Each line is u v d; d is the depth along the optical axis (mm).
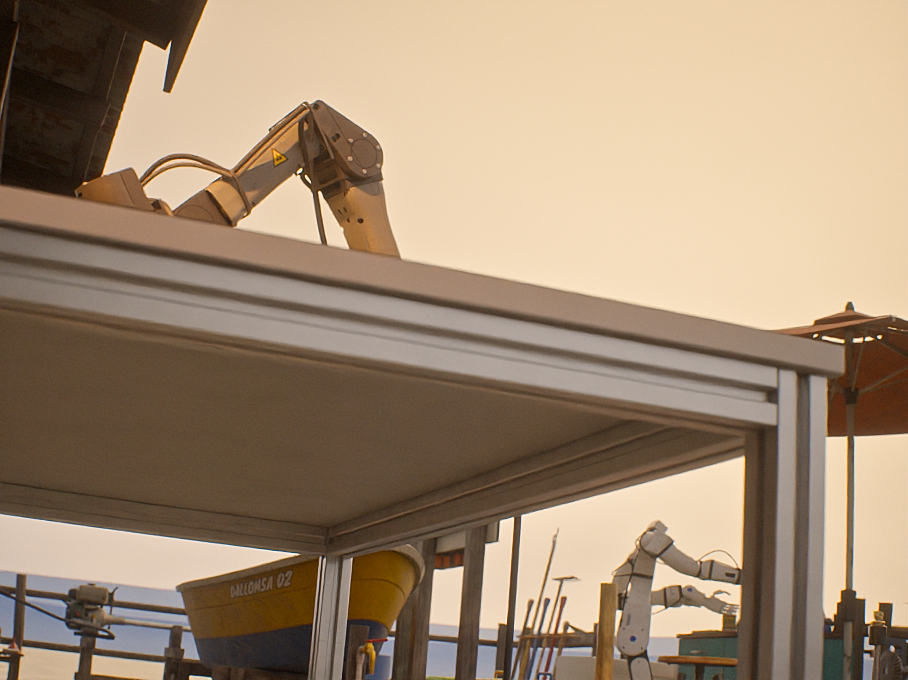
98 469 1738
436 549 5820
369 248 1586
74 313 786
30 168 4677
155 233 798
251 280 822
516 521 1615
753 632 913
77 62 3931
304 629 5086
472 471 1487
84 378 1182
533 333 878
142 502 2046
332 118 1557
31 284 775
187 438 1439
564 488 1271
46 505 2006
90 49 3854
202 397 1217
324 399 1179
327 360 857
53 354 1100
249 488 1778
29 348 1086
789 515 912
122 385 1197
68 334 1027
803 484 929
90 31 3723
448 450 1371
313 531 2127
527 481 1389
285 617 5181
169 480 1775
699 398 909
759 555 930
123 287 804
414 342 849
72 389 1236
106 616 8692
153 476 1752
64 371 1161
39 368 1158
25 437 1539
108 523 2021
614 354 895
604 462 1194
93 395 1254
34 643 9048
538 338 878
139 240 794
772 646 884
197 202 1452
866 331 5530
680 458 1071
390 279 842
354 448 1407
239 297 824
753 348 923
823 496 925
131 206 1392
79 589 8553
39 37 3829
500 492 1434
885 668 3422
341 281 832
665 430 1104
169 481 1784
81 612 8572
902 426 6655
